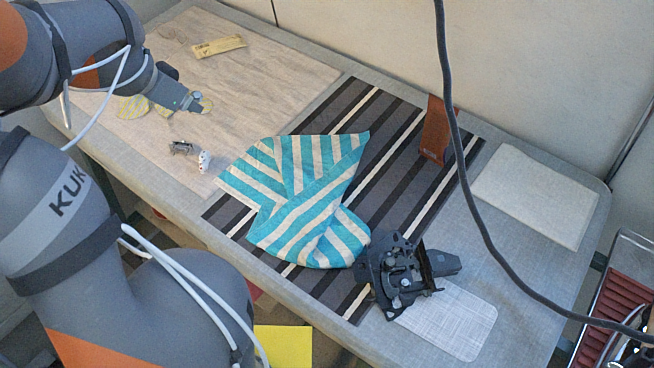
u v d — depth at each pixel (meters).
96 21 0.676
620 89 1.038
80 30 0.646
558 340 0.933
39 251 0.437
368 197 1.140
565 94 1.146
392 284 0.973
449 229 1.073
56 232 0.443
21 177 0.432
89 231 0.466
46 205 0.439
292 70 1.455
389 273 0.982
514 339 0.891
